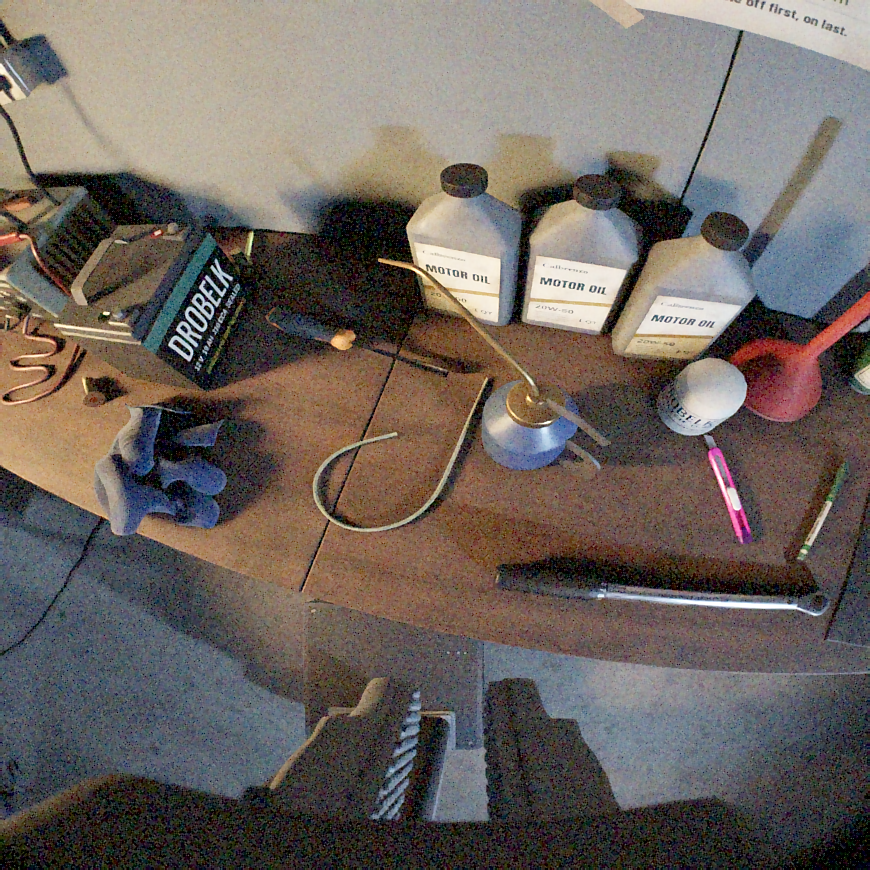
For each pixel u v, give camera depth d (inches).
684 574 17.25
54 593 52.86
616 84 13.62
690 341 19.38
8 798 33.99
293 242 27.72
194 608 51.01
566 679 43.06
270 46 15.21
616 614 16.94
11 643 49.33
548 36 12.51
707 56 11.16
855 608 14.67
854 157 12.09
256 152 21.89
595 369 21.96
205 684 46.28
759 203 16.33
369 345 23.90
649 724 38.70
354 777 2.07
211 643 48.79
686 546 17.78
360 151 20.47
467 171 16.06
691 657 15.48
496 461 20.33
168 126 20.85
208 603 51.20
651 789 34.01
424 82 15.85
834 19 7.60
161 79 17.59
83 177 26.63
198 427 21.86
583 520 18.97
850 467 17.88
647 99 13.78
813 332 21.28
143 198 27.96
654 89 13.26
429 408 22.07
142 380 24.64
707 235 14.17
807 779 29.08
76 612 51.45
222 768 40.48
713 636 15.74
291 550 19.78
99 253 19.18
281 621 49.59
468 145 18.61
